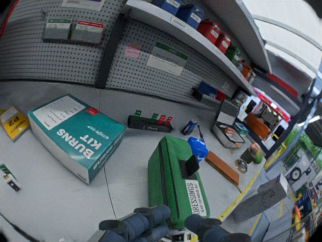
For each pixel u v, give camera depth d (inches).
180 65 26.82
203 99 38.59
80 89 18.47
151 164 10.78
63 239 2.59
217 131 25.59
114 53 18.36
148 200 9.21
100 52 18.30
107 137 9.71
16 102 8.39
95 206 6.82
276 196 27.40
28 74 12.60
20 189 3.53
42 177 5.90
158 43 21.24
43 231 2.63
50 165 7.16
